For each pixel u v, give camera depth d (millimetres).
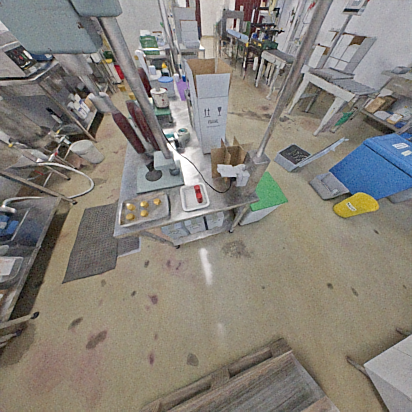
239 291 1118
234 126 2578
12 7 196
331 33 3019
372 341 977
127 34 3813
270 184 1037
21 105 1722
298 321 1025
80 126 1890
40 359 877
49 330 953
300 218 1518
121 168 1859
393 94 2579
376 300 1115
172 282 1138
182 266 1208
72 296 1063
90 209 1488
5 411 765
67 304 1035
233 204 594
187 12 1959
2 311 858
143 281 1135
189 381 847
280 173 1908
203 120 591
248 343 950
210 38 8216
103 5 213
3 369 849
